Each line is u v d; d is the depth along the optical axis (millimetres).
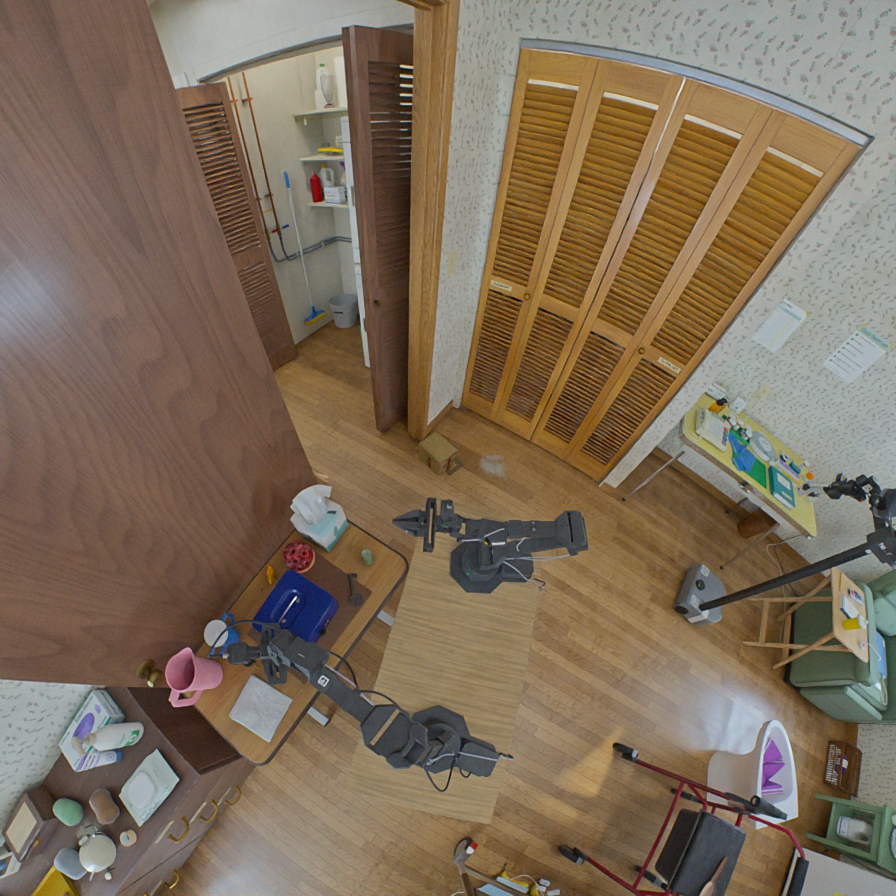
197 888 1025
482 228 1189
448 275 1259
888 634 1111
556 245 1105
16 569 336
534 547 929
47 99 125
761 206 551
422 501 2000
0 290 195
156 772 657
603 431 1848
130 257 317
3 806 486
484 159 892
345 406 2332
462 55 488
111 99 168
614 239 948
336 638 888
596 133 666
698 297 920
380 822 1265
